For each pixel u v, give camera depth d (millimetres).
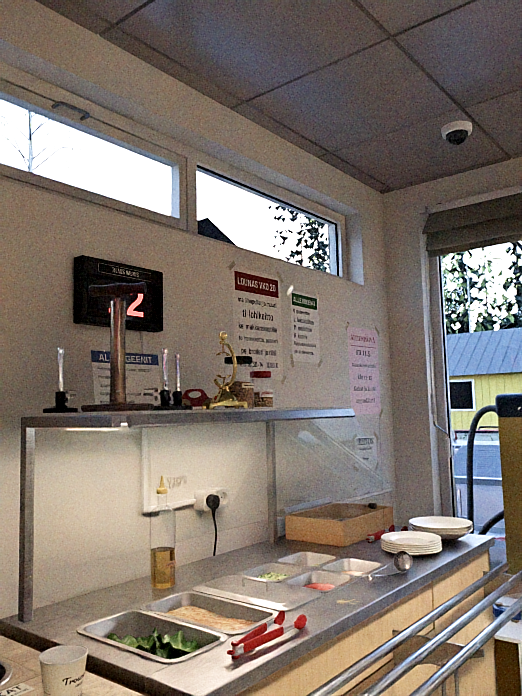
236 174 2451
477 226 2866
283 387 2430
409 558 1743
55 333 1642
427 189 3108
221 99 2235
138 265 1890
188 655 1167
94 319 1689
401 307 3158
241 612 1461
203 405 1674
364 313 3006
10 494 1506
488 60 2025
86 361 1712
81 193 1859
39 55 1674
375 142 2631
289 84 2144
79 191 1854
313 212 2899
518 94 2253
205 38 1867
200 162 2288
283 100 2254
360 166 2889
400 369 3140
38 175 1747
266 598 1487
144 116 2021
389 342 3189
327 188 2826
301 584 1701
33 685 1063
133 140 2041
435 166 2911
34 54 1662
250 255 2333
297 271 2575
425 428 3035
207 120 2202
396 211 3211
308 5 1726
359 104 2298
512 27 1851
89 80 1801
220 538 2076
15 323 1553
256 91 2185
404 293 3153
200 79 2097
